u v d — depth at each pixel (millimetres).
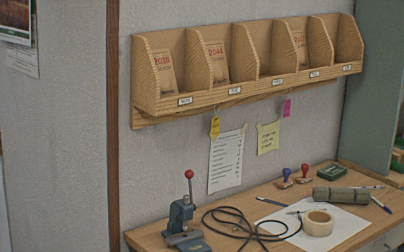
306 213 1792
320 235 1742
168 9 1601
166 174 1789
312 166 2248
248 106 1931
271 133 2047
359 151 2257
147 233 1735
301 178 2103
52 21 1729
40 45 1830
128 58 1568
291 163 2182
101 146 1631
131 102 1608
